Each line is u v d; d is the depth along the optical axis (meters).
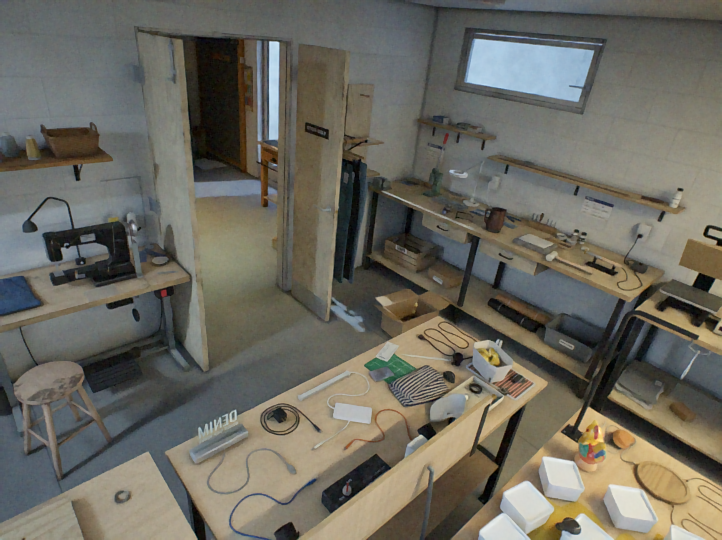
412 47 3.971
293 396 1.835
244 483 1.472
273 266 4.585
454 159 4.255
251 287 4.188
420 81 4.212
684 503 1.553
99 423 2.476
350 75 3.652
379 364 2.058
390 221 4.785
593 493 1.561
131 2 2.472
